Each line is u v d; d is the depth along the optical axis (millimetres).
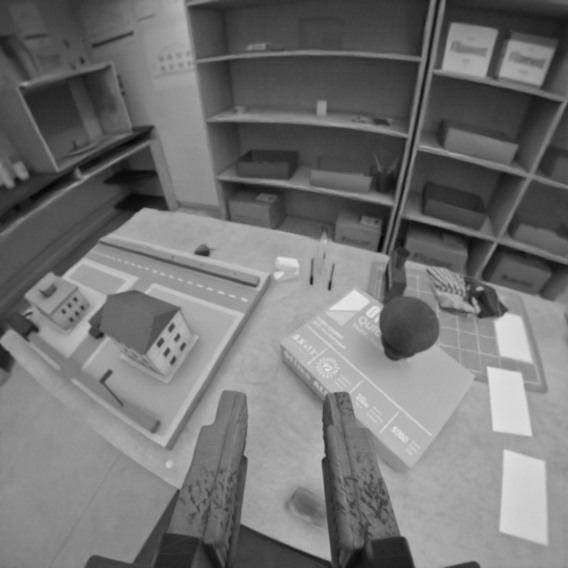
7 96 1061
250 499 360
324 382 435
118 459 1043
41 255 1889
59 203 1941
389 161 1560
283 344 489
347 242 1785
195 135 1945
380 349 470
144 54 1548
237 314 581
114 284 663
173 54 1494
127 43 1510
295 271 679
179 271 684
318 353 472
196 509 66
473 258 1586
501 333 536
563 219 1267
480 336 537
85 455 1041
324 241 618
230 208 1967
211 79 1370
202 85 1324
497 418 411
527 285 1391
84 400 470
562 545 255
